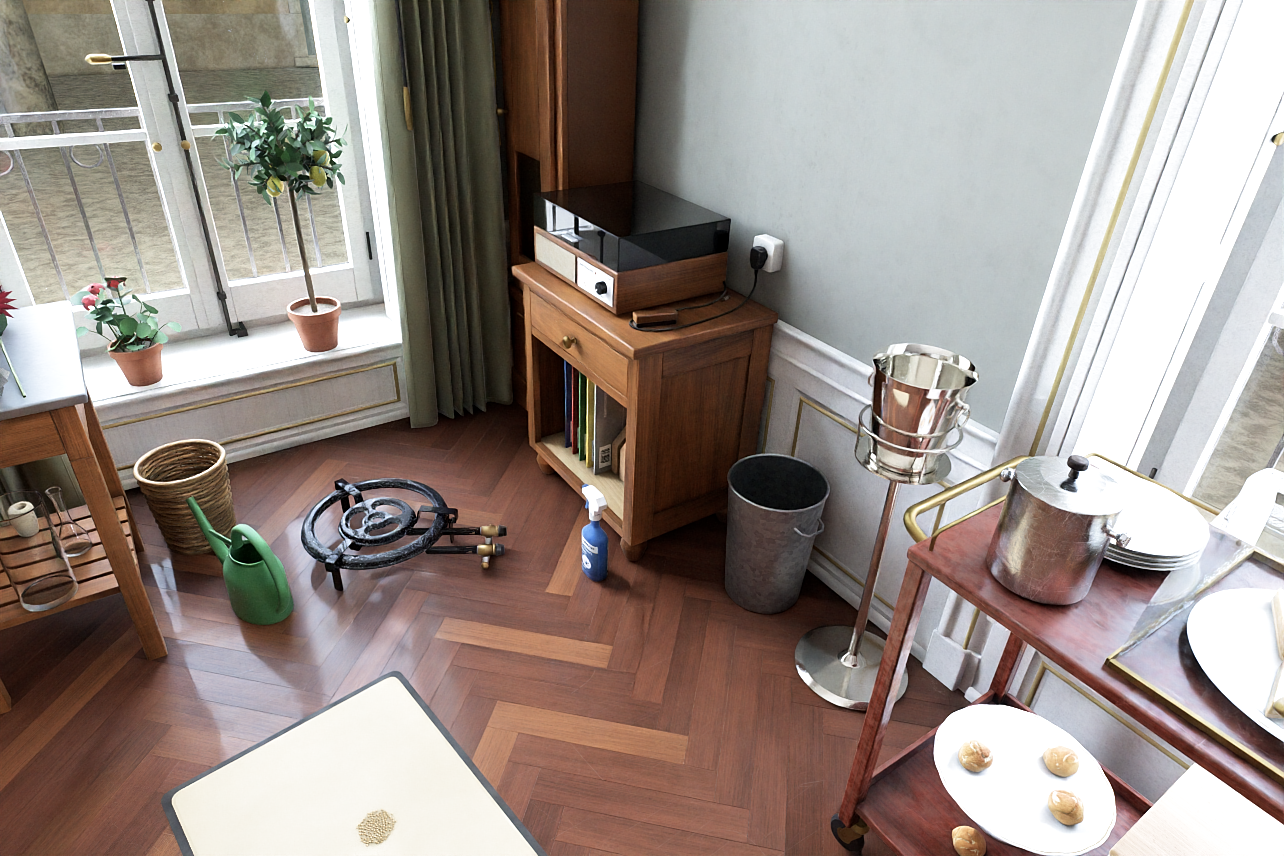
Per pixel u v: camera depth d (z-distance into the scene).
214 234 2.564
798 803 1.647
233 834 1.536
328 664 1.910
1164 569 1.125
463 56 2.371
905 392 1.490
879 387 1.542
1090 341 1.352
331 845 1.525
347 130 2.648
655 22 2.246
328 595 2.108
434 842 1.538
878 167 1.744
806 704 1.866
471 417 2.924
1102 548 1.034
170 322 2.374
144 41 2.235
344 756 1.691
